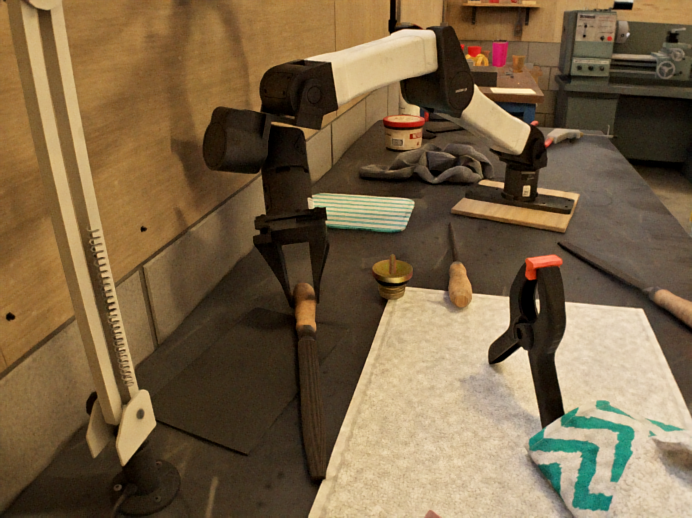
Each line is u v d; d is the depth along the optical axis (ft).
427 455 1.492
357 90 2.142
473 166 3.779
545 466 1.372
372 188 3.726
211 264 2.473
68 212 1.033
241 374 1.851
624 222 3.093
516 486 1.378
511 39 14.442
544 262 1.479
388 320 2.149
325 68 1.983
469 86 2.477
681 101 13.135
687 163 13.633
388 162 4.329
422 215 3.239
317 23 3.655
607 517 1.139
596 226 3.042
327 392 1.776
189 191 2.222
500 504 1.327
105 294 1.172
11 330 1.360
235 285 2.471
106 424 1.288
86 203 1.083
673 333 2.027
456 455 1.488
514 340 1.654
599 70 12.445
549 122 15.091
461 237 2.928
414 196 3.559
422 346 1.981
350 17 4.498
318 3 3.632
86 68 1.546
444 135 5.195
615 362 1.852
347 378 1.842
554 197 3.305
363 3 4.911
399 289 2.279
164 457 1.512
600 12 11.999
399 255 2.733
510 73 10.370
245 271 2.599
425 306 2.242
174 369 1.897
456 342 1.999
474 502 1.337
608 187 3.694
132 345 1.919
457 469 1.441
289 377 1.834
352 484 1.404
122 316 1.847
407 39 2.242
